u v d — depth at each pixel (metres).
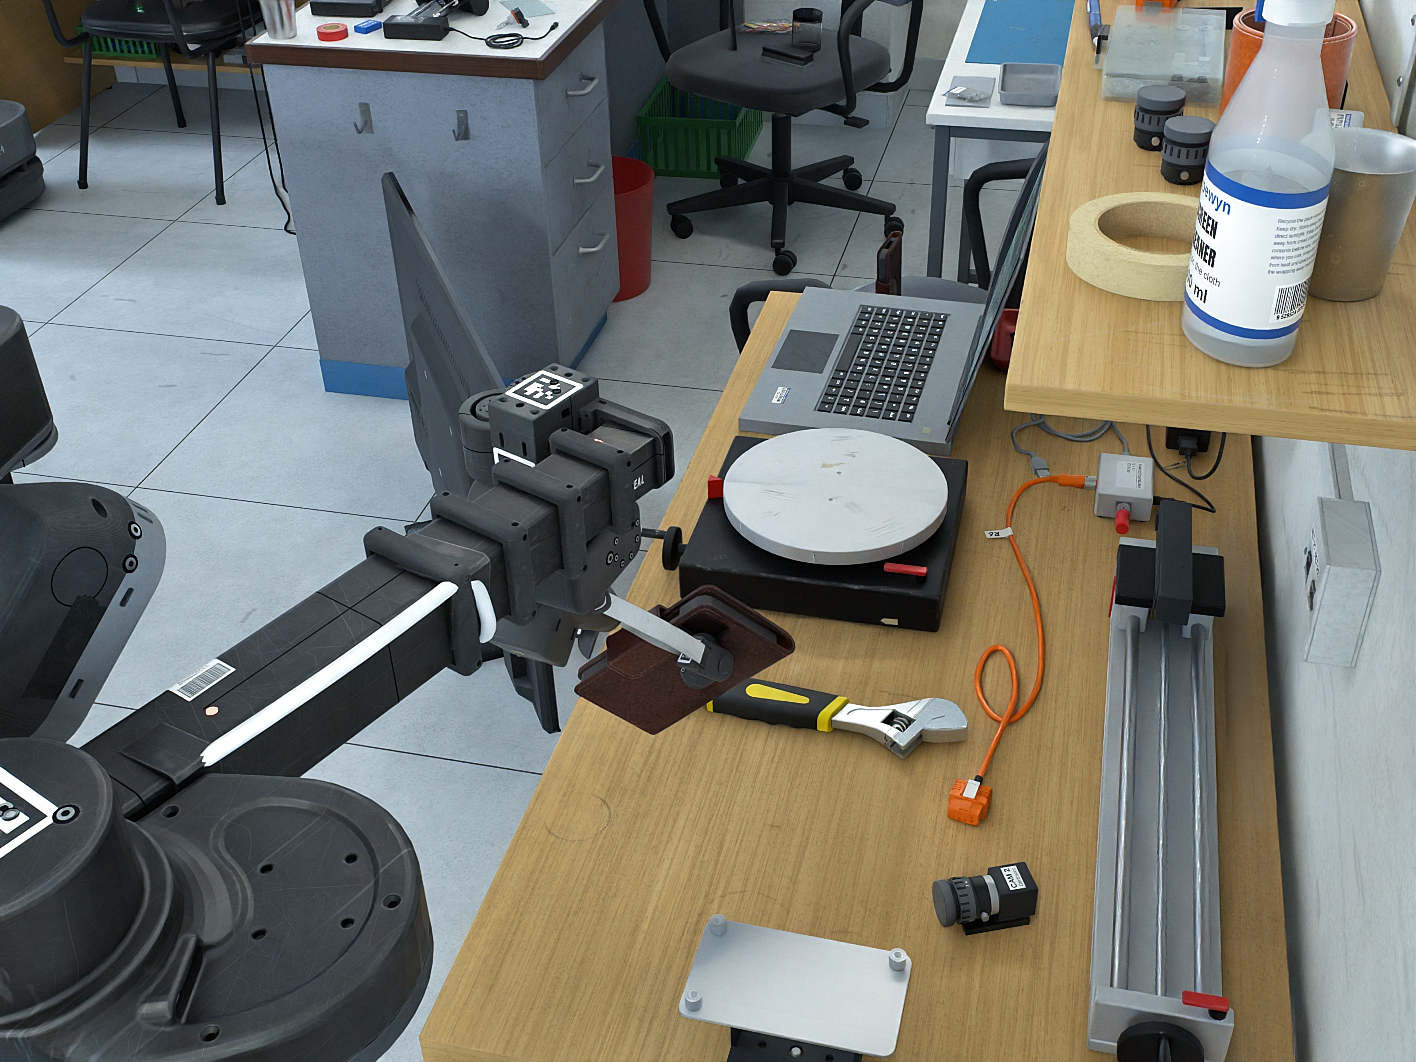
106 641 0.668
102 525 0.653
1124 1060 1.029
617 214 3.557
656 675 1.135
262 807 0.579
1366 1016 0.942
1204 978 1.066
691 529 1.603
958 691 1.385
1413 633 0.940
